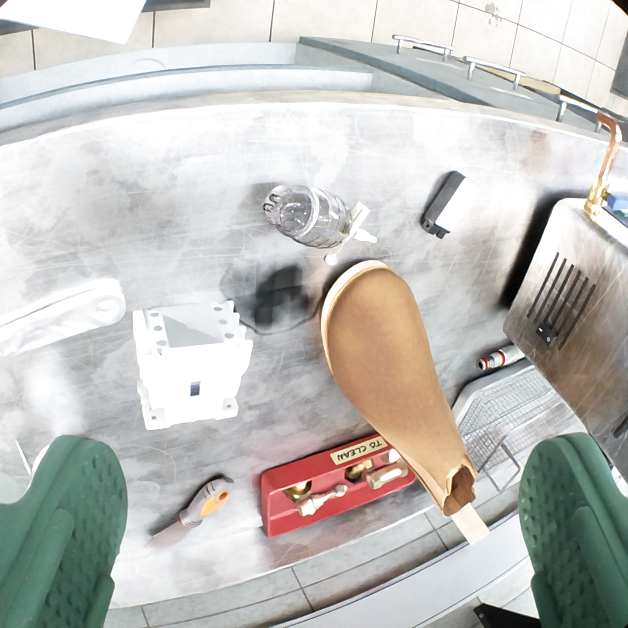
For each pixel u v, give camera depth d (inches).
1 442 12.18
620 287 13.11
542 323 17.03
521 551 23.96
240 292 12.67
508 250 16.91
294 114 9.64
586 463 2.67
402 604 21.38
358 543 25.67
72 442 3.04
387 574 24.09
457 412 24.26
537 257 16.80
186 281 11.60
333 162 11.00
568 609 2.22
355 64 27.16
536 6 42.86
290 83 24.24
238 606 21.65
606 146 15.17
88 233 9.40
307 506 23.44
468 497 18.06
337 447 21.66
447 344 19.70
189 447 16.74
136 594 20.49
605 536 2.06
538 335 17.62
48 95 18.13
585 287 14.74
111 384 12.83
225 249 11.46
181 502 19.56
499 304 19.44
